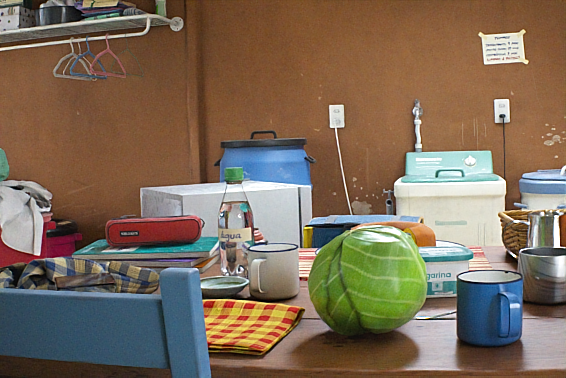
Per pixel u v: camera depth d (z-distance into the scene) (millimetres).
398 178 3744
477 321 813
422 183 3145
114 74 3747
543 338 837
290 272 1117
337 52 3762
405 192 3160
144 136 4024
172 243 1485
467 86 3634
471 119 3642
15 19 3894
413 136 3712
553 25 3516
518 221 1190
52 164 4162
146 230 1454
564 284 985
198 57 3907
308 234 2443
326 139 3809
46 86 4135
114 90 4043
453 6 3617
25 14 3954
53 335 724
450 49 3638
